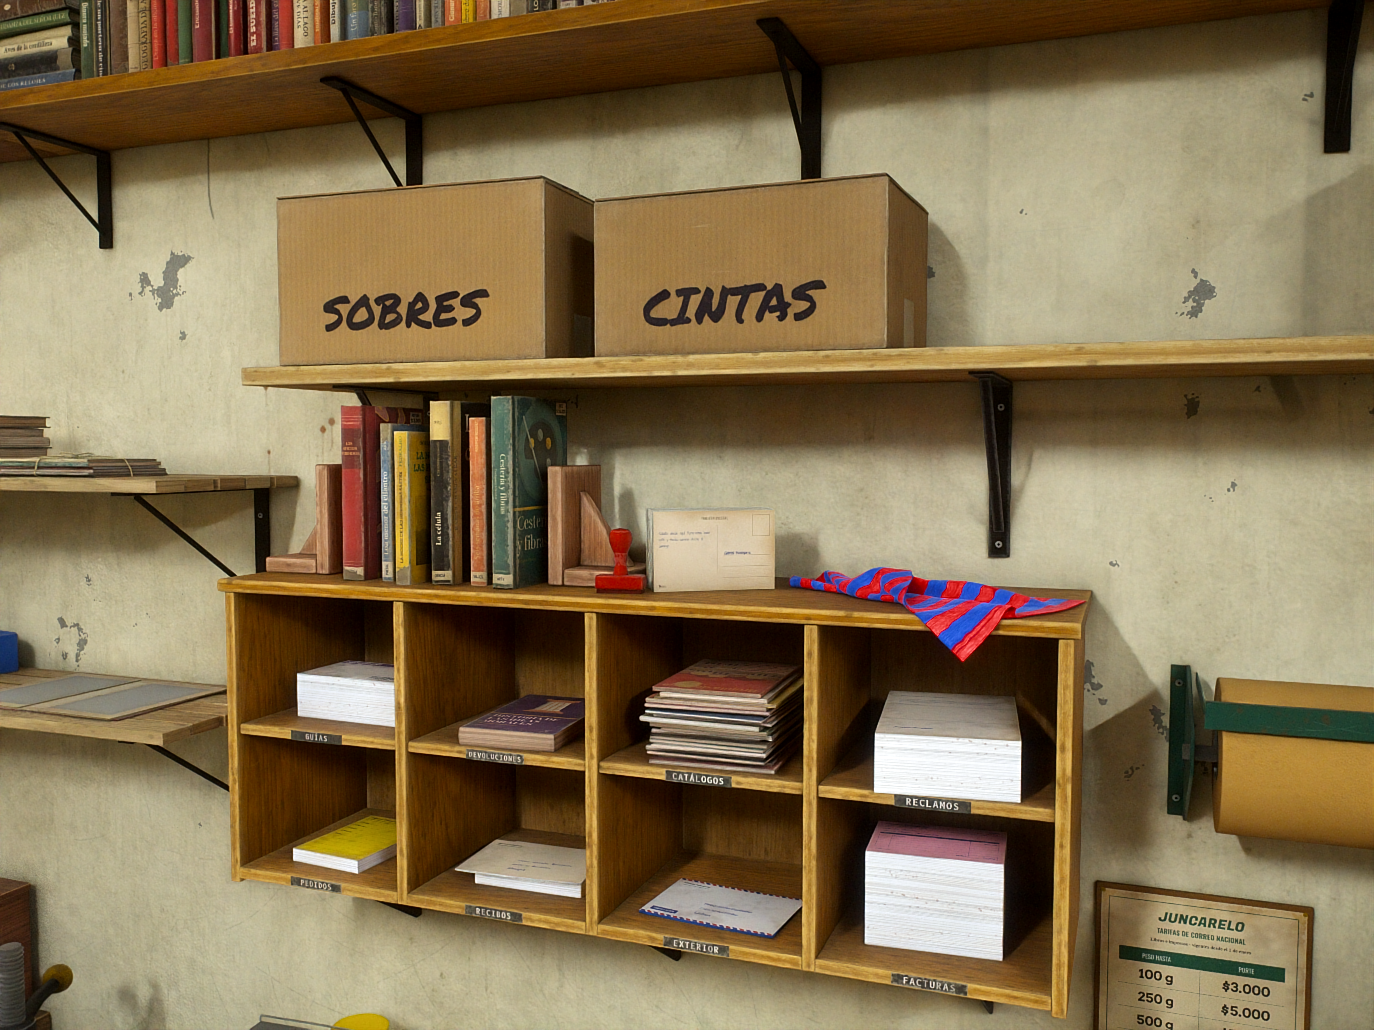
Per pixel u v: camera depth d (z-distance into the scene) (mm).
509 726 1411
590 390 1612
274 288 1792
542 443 1451
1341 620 1301
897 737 1207
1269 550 1323
